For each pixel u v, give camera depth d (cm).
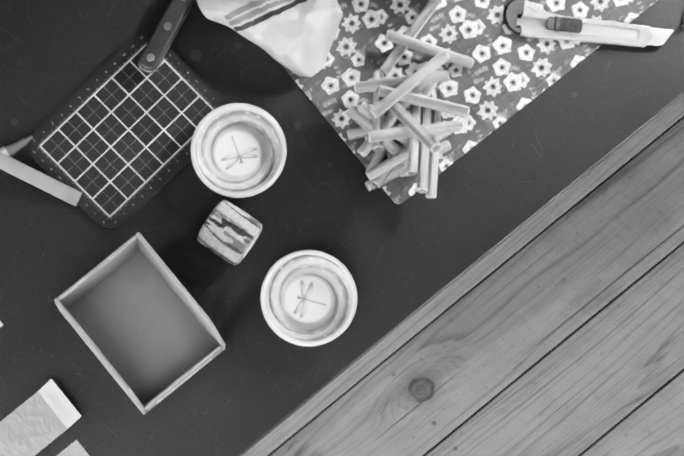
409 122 154.3
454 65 162.4
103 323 159.4
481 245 160.6
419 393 233.4
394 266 160.4
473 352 234.0
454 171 161.4
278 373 159.3
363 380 233.6
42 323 159.9
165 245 160.7
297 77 162.3
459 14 163.0
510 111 161.9
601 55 162.6
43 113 162.2
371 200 161.1
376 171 157.8
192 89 162.1
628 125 161.9
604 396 233.2
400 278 160.3
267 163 160.5
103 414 158.9
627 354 233.8
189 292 160.2
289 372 159.3
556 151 161.6
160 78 162.2
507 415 232.9
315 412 233.1
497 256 235.5
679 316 234.4
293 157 161.6
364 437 232.7
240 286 160.2
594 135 161.8
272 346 159.6
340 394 233.4
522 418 232.9
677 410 233.0
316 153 161.7
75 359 159.5
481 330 234.3
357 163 161.5
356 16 163.0
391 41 160.7
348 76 162.3
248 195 158.9
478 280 235.1
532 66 162.4
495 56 162.5
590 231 235.9
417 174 155.4
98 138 161.6
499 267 235.5
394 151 158.7
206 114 161.8
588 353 233.8
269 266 160.4
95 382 159.2
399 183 161.1
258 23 158.7
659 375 233.5
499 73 162.3
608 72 162.5
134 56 162.5
